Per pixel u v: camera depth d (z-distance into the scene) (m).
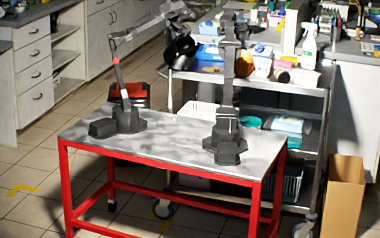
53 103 4.382
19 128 3.974
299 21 3.317
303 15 3.522
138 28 2.539
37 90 4.116
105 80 5.317
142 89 3.645
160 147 2.523
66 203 2.741
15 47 3.741
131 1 5.591
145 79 5.370
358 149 3.339
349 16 4.088
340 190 2.910
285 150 2.683
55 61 4.567
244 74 2.764
